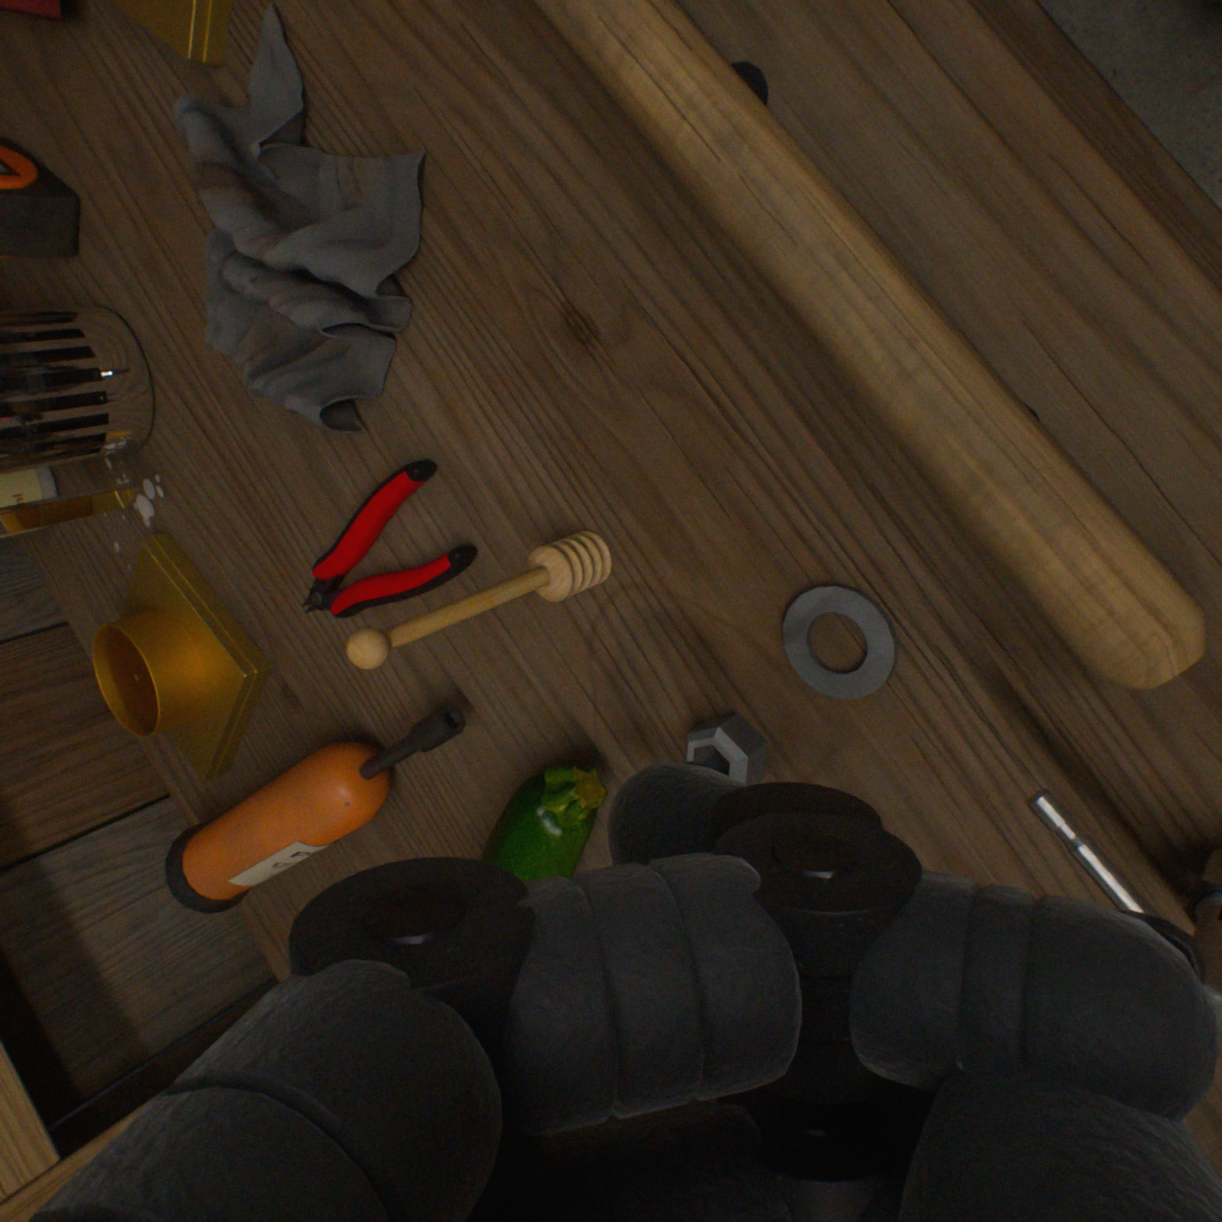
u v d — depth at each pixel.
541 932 0.095
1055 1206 0.079
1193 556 0.252
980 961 0.094
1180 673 0.261
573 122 0.326
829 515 0.309
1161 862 0.278
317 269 0.367
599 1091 0.093
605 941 0.096
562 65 0.323
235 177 0.389
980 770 0.302
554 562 0.350
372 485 0.440
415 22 0.355
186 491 0.536
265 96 0.405
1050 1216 0.078
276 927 0.612
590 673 0.391
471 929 0.095
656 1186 0.105
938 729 0.307
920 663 0.304
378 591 0.439
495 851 0.400
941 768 0.310
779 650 0.334
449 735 0.421
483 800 0.454
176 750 0.629
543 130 0.334
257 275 0.387
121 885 0.682
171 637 0.539
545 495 0.379
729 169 0.268
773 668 0.337
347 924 0.096
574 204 0.335
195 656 0.544
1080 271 0.250
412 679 0.462
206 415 0.504
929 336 0.254
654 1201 0.104
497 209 0.355
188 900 0.565
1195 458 0.246
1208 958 0.223
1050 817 0.231
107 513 0.597
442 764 0.466
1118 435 0.255
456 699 0.446
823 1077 0.102
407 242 0.382
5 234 0.501
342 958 0.091
